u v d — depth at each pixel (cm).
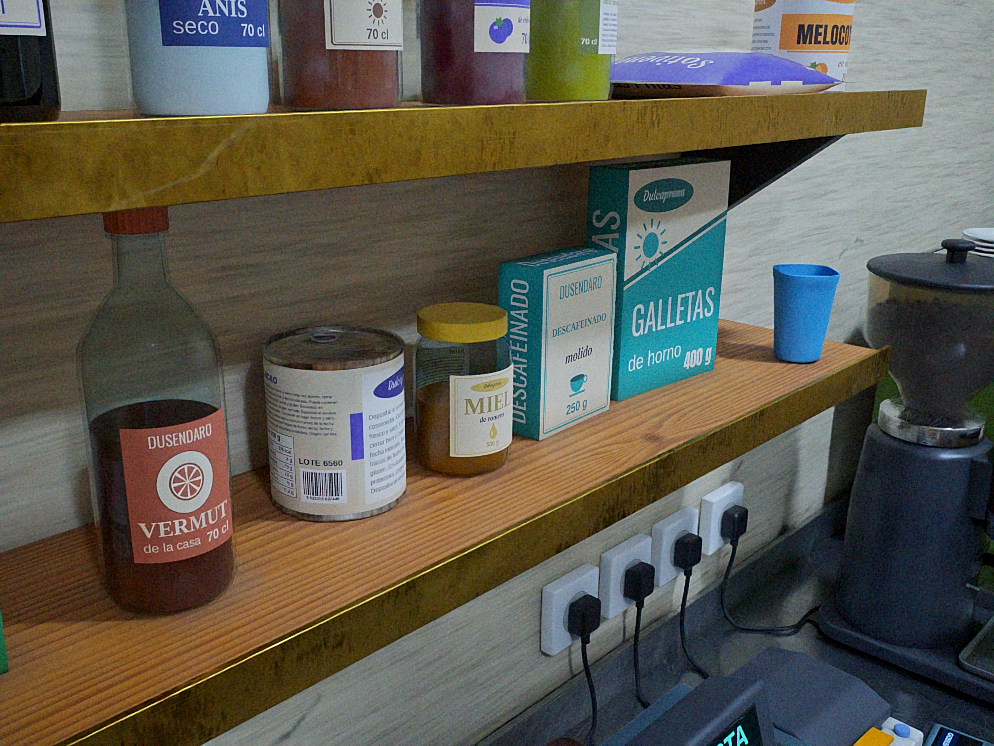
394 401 70.3
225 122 45.0
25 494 66.0
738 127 77.8
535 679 116.1
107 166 41.4
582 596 115.8
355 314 83.7
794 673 108.8
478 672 107.5
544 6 75.9
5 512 65.3
